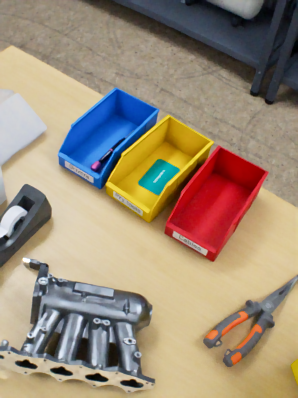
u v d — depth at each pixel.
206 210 0.968
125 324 0.764
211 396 0.754
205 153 0.989
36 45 2.458
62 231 0.909
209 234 0.935
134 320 0.763
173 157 1.042
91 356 0.728
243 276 0.893
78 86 1.153
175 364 0.781
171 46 2.561
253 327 0.819
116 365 0.769
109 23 2.637
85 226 0.921
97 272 0.866
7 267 0.851
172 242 0.921
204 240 0.926
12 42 2.458
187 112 2.261
